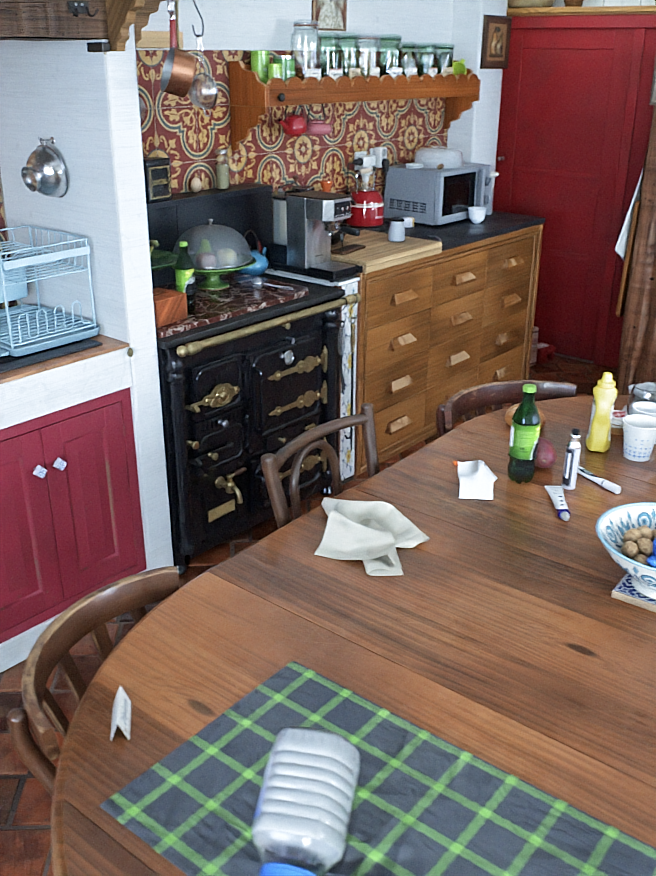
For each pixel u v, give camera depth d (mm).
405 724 1265
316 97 3462
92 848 1063
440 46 4318
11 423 2340
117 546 2764
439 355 4000
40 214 2676
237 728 1257
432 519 1827
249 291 3125
